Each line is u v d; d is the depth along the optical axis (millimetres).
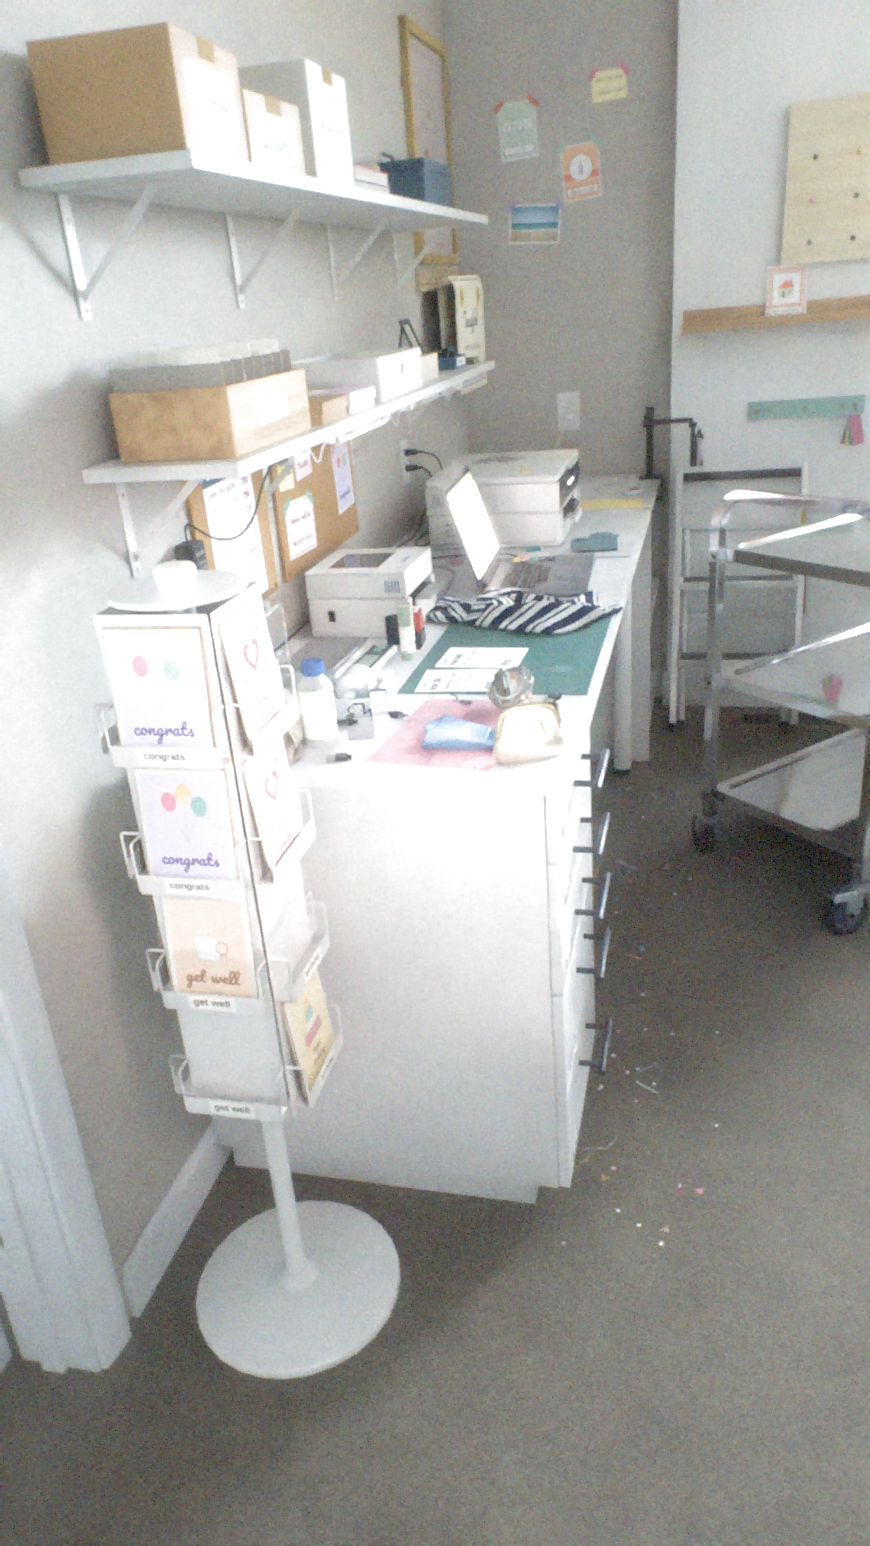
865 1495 1269
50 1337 1466
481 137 3154
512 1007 1536
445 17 3055
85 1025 1426
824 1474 1293
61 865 1361
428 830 1447
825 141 2850
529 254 3249
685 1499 1279
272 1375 1459
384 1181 1756
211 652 1112
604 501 3032
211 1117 1804
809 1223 1625
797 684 2389
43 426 1300
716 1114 1846
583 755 1605
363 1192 1747
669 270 3178
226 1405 1431
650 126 3043
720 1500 1275
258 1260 1618
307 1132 1738
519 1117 1618
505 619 1945
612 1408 1385
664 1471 1309
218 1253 1643
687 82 2898
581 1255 1602
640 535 2602
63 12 1324
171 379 1343
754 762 3146
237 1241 1660
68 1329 1467
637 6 2939
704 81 2888
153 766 1158
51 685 1329
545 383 3389
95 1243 1441
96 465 1397
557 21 2996
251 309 1865
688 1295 1527
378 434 2583
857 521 2506
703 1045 2013
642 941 2343
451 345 3066
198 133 1237
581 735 1482
